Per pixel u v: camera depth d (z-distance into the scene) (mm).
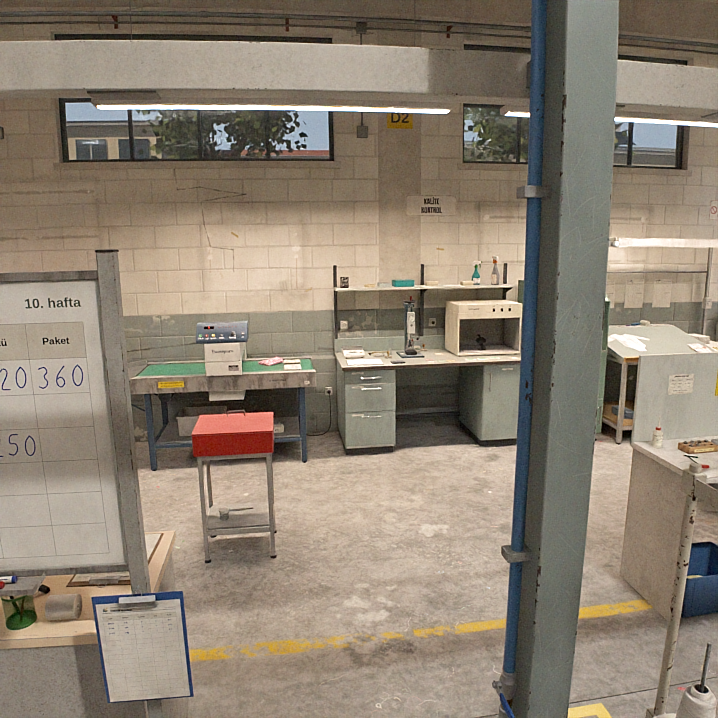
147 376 4446
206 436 3056
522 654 943
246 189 4983
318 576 3075
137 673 1426
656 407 2843
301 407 4635
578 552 879
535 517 882
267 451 3121
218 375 4448
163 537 2006
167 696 1450
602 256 790
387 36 4898
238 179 4959
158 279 5021
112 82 789
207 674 2341
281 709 2155
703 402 2879
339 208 5129
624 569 2981
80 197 4796
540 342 846
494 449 4986
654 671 2302
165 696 1450
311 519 3735
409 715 2121
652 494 2734
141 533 1391
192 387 4462
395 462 4717
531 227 801
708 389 2869
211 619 2707
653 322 5796
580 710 2115
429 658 2432
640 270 5664
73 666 1493
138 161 4890
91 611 1579
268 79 819
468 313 4990
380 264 5276
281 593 2921
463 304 5005
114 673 1417
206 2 4636
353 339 5332
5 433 1299
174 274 5033
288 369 4660
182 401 5260
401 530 3575
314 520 3721
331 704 2180
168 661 1432
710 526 3516
